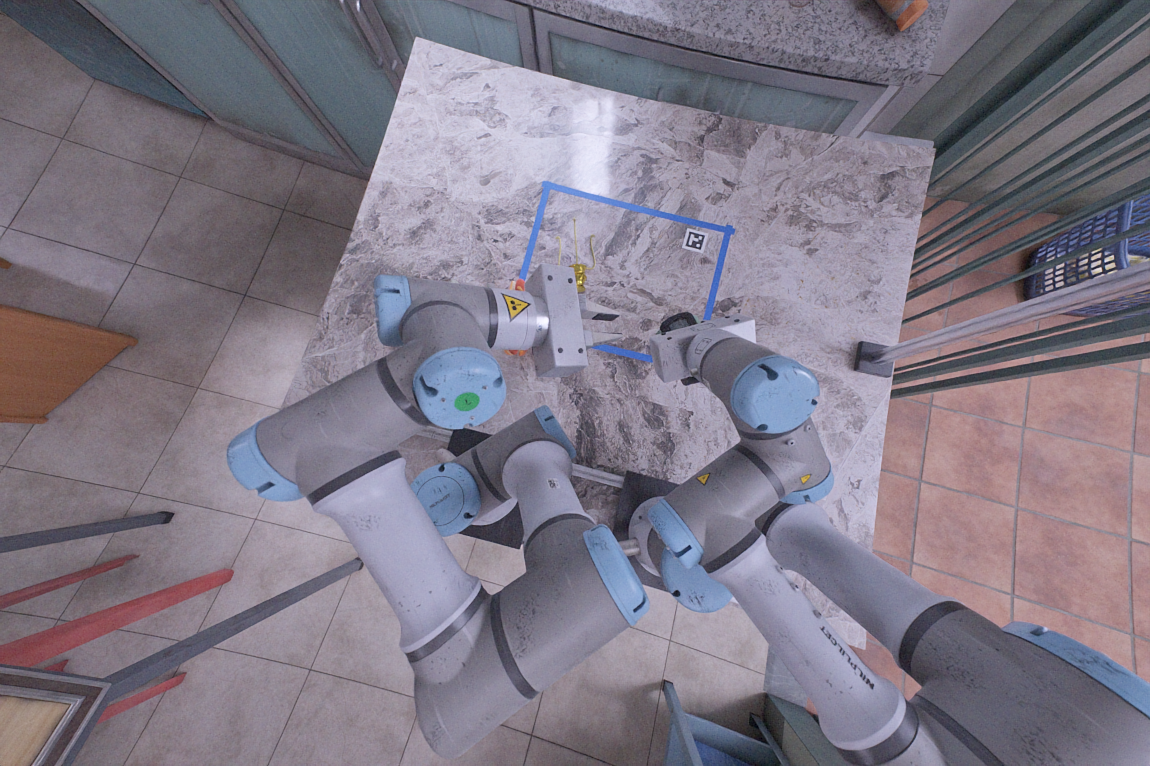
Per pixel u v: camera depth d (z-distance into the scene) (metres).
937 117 1.310
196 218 1.590
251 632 1.340
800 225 0.760
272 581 1.365
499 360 0.714
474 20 0.859
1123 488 1.422
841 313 0.729
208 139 1.646
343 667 1.320
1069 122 1.300
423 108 0.802
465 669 0.255
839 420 0.695
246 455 0.247
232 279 1.550
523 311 0.358
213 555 1.380
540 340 0.386
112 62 1.480
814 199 0.769
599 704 1.298
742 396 0.289
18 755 0.629
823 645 0.281
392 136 0.791
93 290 1.538
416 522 0.274
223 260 1.562
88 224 1.581
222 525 1.396
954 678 0.282
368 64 1.056
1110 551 1.388
